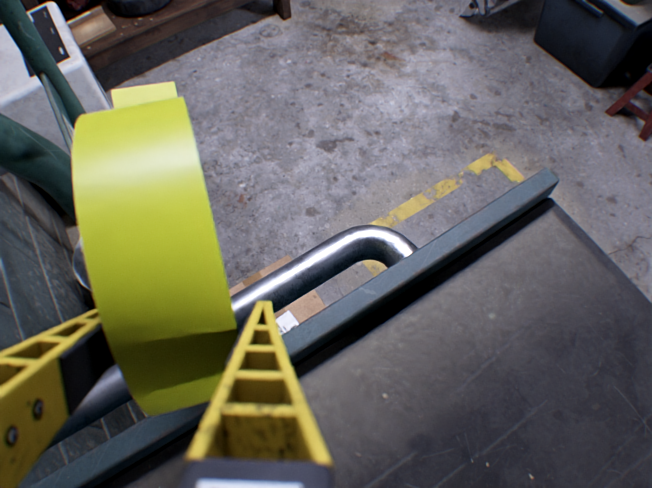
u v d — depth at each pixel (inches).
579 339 8.68
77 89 41.55
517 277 9.33
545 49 67.69
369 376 8.50
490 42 68.99
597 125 60.93
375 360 8.63
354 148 59.60
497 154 58.73
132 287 3.96
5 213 37.11
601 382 8.27
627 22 52.74
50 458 23.37
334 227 54.28
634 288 9.13
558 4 60.62
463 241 9.17
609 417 7.97
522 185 9.76
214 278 4.15
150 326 4.07
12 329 27.63
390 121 61.61
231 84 65.70
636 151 58.77
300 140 60.44
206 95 64.84
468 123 61.24
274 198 56.35
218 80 66.19
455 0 74.16
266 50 68.94
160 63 68.50
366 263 52.02
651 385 8.19
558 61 66.99
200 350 4.34
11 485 2.86
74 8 61.57
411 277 8.85
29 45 16.08
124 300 3.95
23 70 39.45
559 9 61.00
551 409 8.09
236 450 2.94
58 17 43.18
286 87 65.06
